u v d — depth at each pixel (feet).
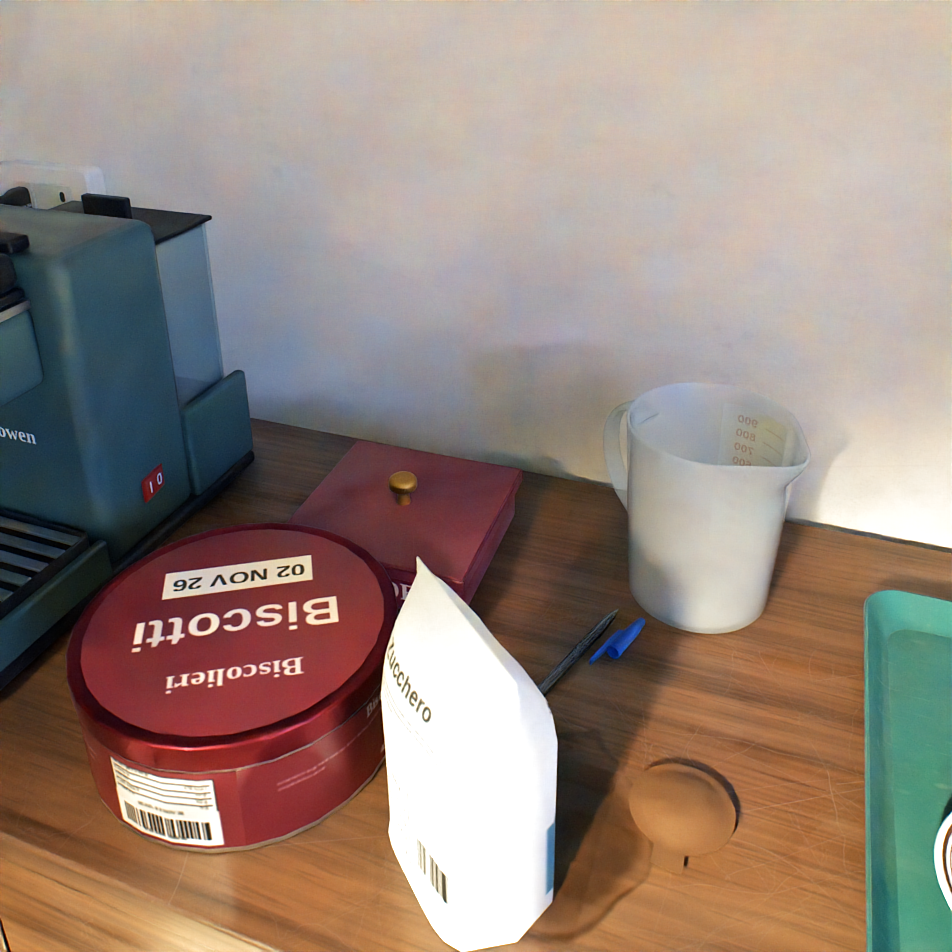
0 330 1.916
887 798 1.678
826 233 2.255
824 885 1.550
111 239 2.092
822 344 2.357
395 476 2.327
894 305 2.258
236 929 1.498
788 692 1.936
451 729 1.335
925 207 2.153
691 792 1.682
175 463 2.395
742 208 2.307
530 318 2.635
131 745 1.540
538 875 1.464
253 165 2.791
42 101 3.000
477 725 1.304
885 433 2.380
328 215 2.758
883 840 1.592
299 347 2.979
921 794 1.692
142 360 2.224
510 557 2.362
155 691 1.631
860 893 1.536
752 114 2.218
